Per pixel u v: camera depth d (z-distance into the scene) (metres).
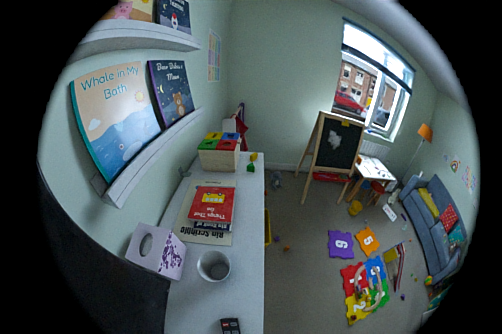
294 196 1.574
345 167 1.260
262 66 1.078
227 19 0.650
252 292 0.277
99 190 0.158
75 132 0.075
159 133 0.347
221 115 1.215
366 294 0.613
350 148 1.160
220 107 1.140
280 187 1.674
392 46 0.517
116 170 0.193
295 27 0.750
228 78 1.161
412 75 0.647
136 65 0.182
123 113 0.195
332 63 0.969
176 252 0.287
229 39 0.867
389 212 1.368
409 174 1.747
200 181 0.577
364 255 0.967
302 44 0.879
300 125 1.498
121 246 0.210
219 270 0.315
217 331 0.173
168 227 0.394
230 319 0.199
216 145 0.573
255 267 0.335
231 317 0.214
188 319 0.183
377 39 0.560
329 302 0.677
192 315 0.197
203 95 0.727
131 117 0.225
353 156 1.199
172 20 0.176
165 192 0.474
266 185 1.684
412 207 1.160
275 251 1.068
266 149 1.734
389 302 0.455
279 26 0.760
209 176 0.612
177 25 0.213
